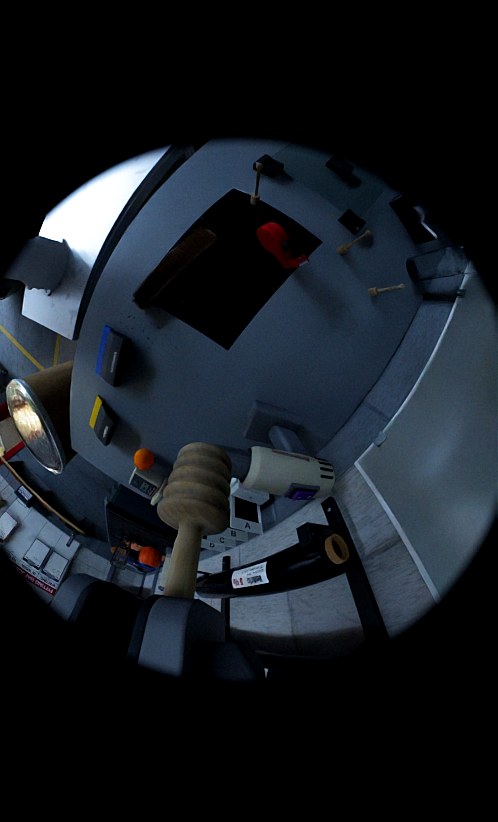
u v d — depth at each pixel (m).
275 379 0.359
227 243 0.228
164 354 0.329
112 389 0.356
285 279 0.266
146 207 0.156
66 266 0.186
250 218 0.197
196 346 0.325
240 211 0.187
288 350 0.332
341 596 0.145
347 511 0.270
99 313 0.269
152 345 0.318
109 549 1.314
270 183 0.142
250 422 0.347
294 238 0.218
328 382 0.362
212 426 0.406
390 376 0.322
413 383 0.249
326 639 0.090
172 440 0.423
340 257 0.229
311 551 0.180
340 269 0.244
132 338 0.307
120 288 0.250
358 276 0.246
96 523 1.453
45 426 0.406
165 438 0.420
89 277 0.224
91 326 0.279
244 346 0.329
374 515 0.212
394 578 0.103
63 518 0.988
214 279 0.265
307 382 0.363
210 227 0.206
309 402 0.383
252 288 0.276
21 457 0.991
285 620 0.171
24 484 0.780
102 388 0.353
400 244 0.174
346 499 0.291
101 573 0.972
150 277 0.241
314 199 0.157
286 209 0.180
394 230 0.157
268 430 0.355
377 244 0.193
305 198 0.159
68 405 0.542
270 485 0.207
